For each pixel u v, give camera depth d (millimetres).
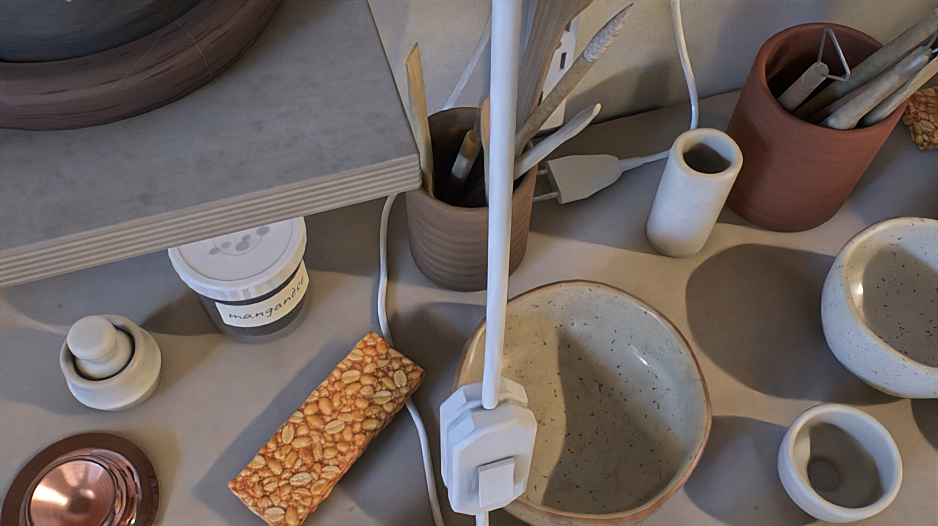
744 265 599
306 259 596
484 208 509
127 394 525
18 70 258
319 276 590
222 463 529
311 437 519
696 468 533
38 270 264
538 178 630
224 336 568
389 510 518
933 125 639
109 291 582
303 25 295
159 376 551
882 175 636
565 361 555
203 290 504
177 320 573
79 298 579
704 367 563
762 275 596
